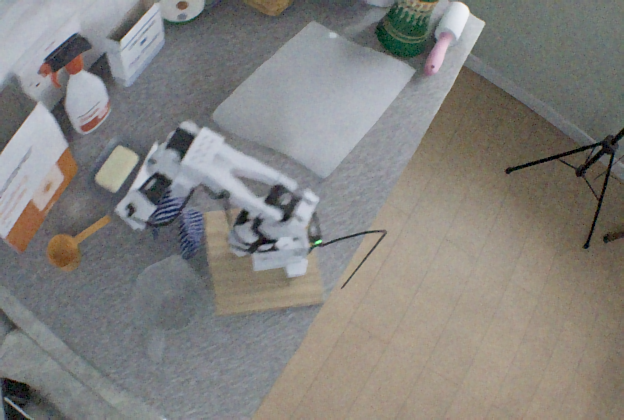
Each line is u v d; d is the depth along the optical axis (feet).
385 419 5.419
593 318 6.155
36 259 2.674
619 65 5.599
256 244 2.194
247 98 3.214
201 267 2.796
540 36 6.151
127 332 2.612
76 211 2.811
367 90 3.350
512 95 7.262
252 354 2.662
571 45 5.924
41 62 2.501
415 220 6.333
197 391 2.553
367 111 3.273
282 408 5.339
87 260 2.720
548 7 5.685
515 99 7.270
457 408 5.545
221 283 2.730
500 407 5.595
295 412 5.340
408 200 6.419
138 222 1.966
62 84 2.980
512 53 6.695
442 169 6.645
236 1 3.504
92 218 2.810
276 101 3.214
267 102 3.207
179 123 3.094
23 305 2.557
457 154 6.761
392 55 3.489
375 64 3.424
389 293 5.958
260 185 3.013
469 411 5.544
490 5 6.251
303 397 5.411
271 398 5.365
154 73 3.204
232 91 3.220
